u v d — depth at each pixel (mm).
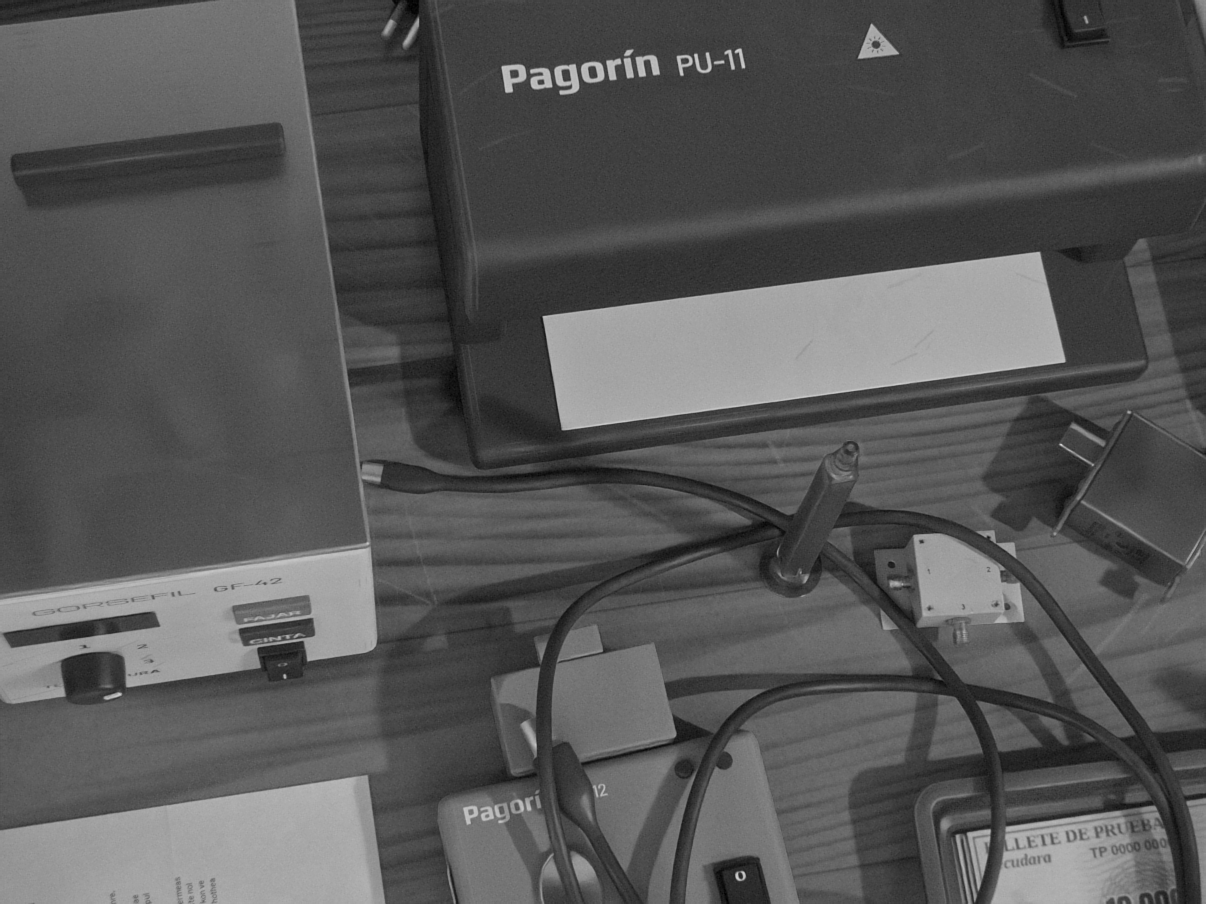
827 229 851
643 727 896
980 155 856
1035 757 933
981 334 961
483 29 857
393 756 915
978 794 907
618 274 853
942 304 964
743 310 957
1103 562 960
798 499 959
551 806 866
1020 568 931
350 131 994
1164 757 910
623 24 862
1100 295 972
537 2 862
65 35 833
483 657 929
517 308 862
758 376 949
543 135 846
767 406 946
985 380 957
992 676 942
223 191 819
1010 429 975
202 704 915
